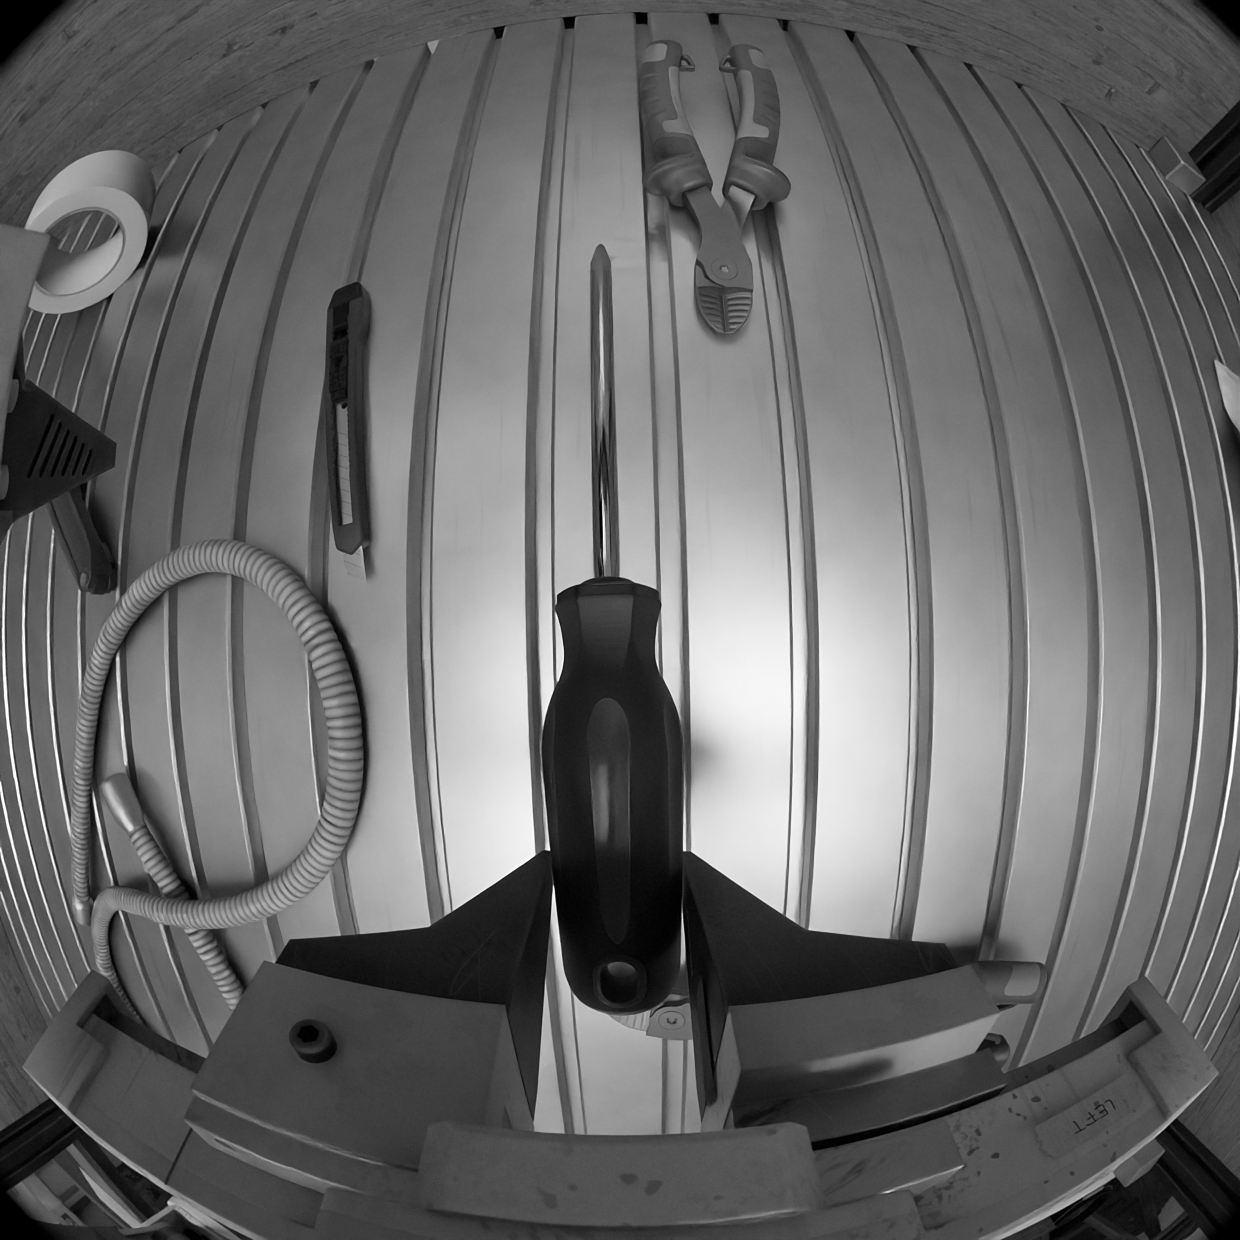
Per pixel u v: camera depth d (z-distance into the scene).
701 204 0.196
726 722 0.206
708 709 0.206
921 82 0.205
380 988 0.063
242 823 0.214
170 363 0.221
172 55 0.122
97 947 0.206
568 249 0.212
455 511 0.211
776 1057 0.055
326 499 0.226
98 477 0.223
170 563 0.203
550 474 0.222
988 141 0.203
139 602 0.207
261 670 0.214
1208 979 0.185
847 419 0.205
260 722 0.214
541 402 0.223
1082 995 0.194
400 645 0.211
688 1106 0.203
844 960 0.074
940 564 0.203
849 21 0.199
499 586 0.210
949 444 0.203
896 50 0.206
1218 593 0.194
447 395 0.212
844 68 0.208
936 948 0.073
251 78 0.194
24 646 0.227
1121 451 0.199
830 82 0.208
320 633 0.200
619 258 0.210
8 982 0.202
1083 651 0.199
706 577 0.207
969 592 0.202
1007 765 0.211
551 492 0.211
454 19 0.203
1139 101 0.142
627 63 0.213
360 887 0.211
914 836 0.209
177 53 0.123
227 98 0.202
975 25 0.160
